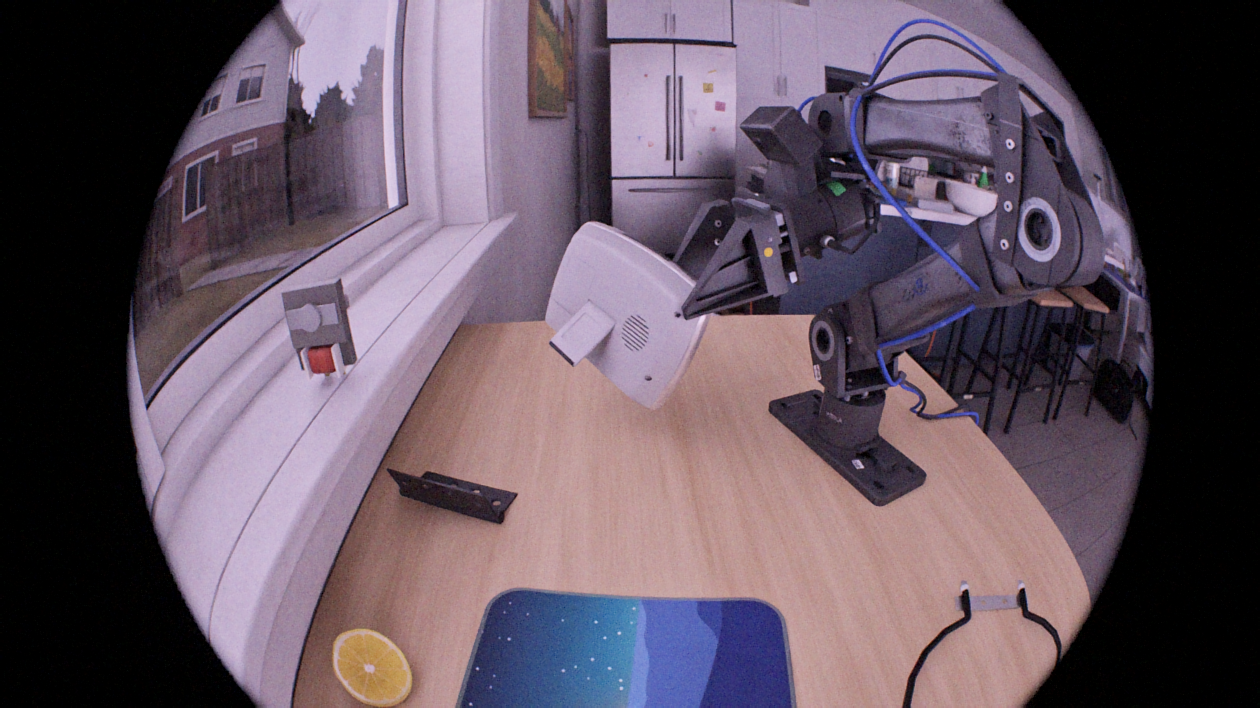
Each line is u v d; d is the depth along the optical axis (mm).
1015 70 3433
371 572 350
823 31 3355
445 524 409
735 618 326
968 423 530
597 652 302
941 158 315
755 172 2465
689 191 3581
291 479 284
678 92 3299
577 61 3768
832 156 474
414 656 285
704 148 3500
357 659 247
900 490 424
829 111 398
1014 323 2441
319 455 311
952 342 1734
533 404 588
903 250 2230
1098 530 1198
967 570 335
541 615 329
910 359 685
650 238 3790
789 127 387
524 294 1457
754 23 3240
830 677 273
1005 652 244
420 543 386
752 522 416
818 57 3364
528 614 329
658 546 395
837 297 2326
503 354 704
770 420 555
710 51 3158
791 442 517
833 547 383
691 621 326
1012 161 210
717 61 3196
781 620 321
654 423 553
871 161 435
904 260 2254
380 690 241
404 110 822
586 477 473
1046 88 3442
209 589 174
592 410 577
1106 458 1591
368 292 631
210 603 164
